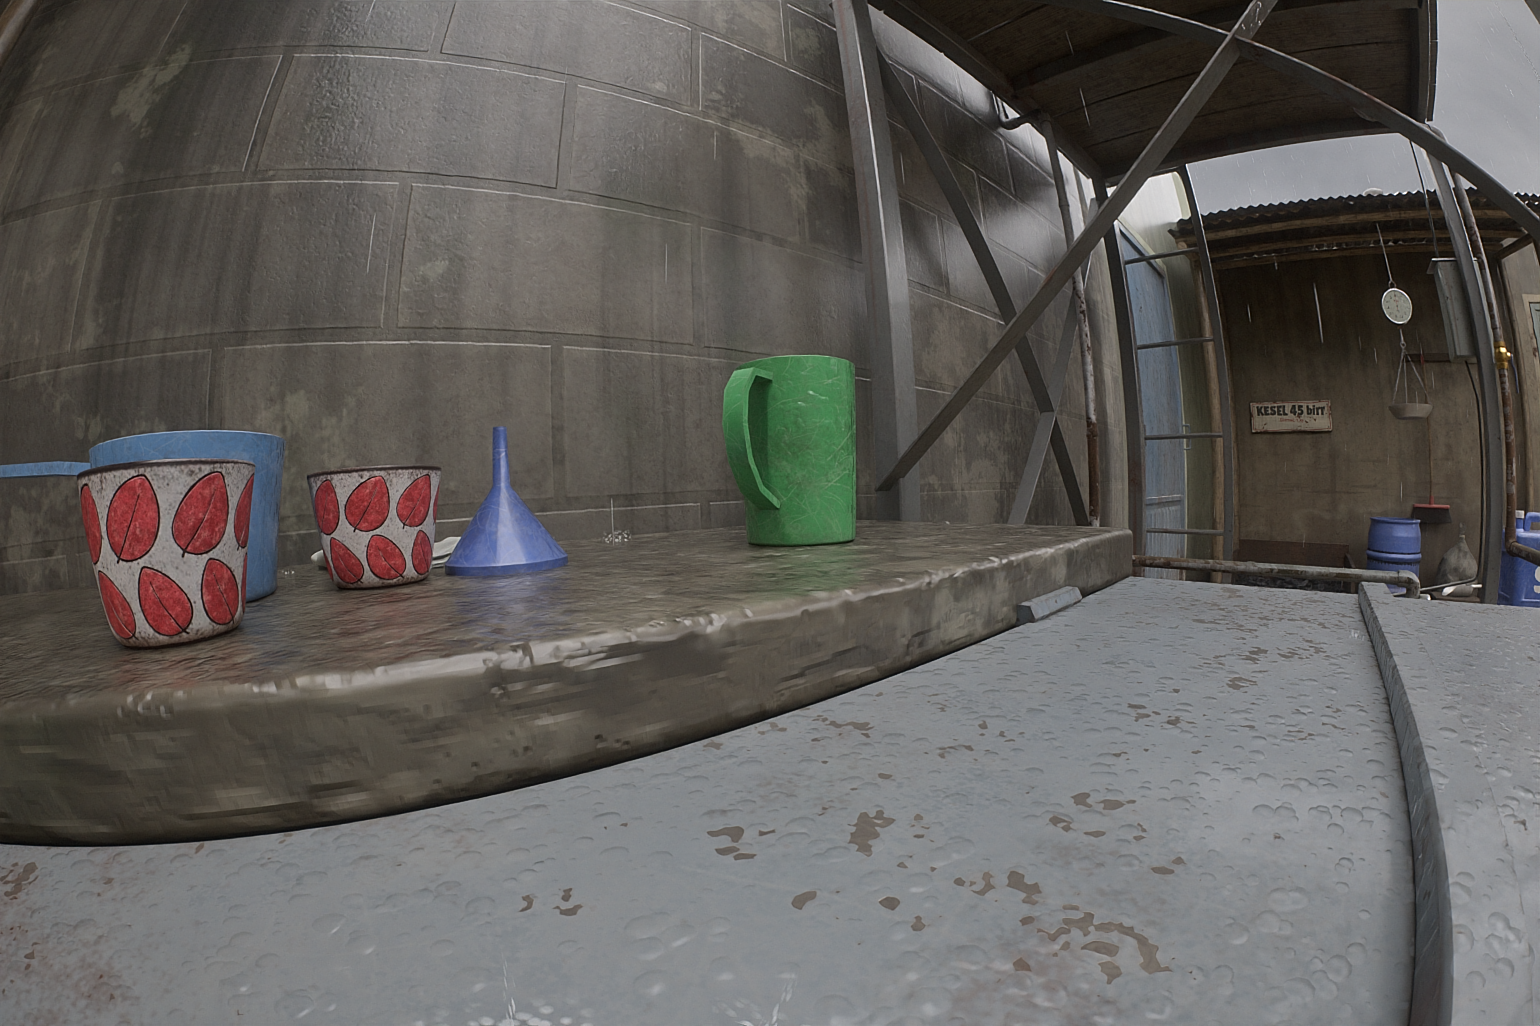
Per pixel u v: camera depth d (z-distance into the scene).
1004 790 0.148
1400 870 0.060
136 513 0.126
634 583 0.294
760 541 0.466
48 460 0.274
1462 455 1.683
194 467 0.145
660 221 0.708
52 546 0.283
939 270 1.080
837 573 0.302
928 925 0.097
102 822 0.079
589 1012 0.076
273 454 0.258
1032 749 0.171
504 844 0.128
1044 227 1.404
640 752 0.195
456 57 0.506
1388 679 0.139
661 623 0.203
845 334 0.921
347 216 0.471
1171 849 0.104
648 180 0.692
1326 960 0.051
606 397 0.683
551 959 0.089
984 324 1.183
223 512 0.162
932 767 0.168
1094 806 0.131
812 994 0.081
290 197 0.424
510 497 0.376
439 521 0.571
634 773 0.173
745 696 0.220
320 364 0.477
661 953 0.093
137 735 0.092
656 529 0.733
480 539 0.353
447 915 0.097
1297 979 0.051
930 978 0.082
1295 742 0.133
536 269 0.615
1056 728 0.184
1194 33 0.356
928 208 1.060
